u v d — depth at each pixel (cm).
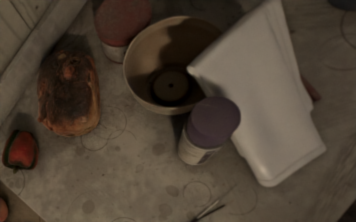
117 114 53.6
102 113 54.8
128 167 50.6
